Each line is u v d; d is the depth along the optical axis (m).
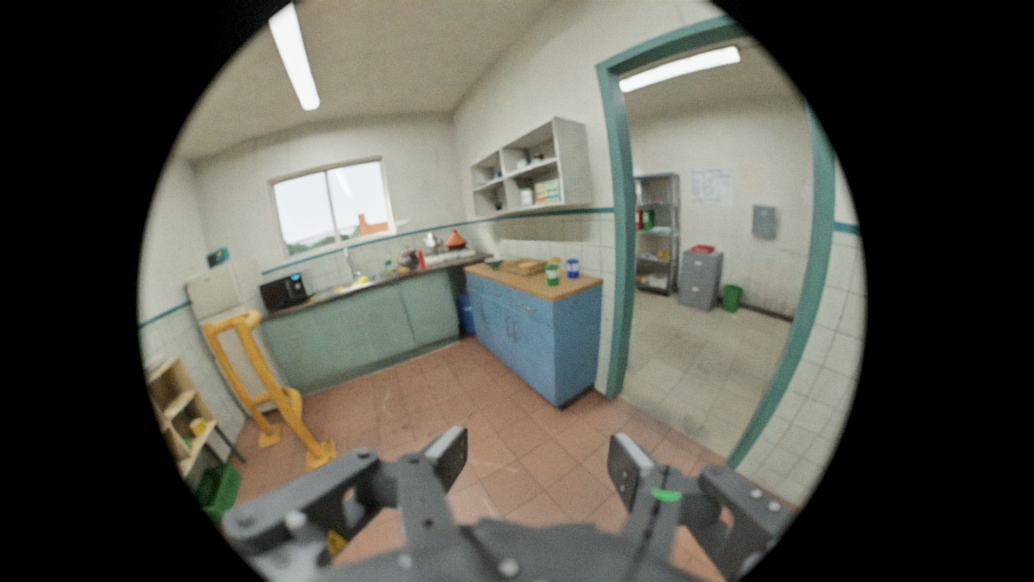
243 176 1.381
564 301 1.212
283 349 1.600
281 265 1.847
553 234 1.598
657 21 0.482
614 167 1.026
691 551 0.491
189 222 1.038
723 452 0.859
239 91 0.685
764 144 1.404
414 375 2.091
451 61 1.349
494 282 1.688
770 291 1.865
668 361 1.737
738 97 1.366
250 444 1.147
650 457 0.077
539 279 1.468
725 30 0.311
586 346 1.417
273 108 1.087
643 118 2.602
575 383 1.463
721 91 1.388
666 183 2.742
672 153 2.483
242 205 1.459
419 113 2.157
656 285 3.160
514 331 1.539
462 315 2.677
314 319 1.719
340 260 2.178
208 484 0.626
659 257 2.979
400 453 1.268
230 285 1.199
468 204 2.665
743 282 2.176
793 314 1.622
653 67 1.337
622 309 1.263
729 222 2.149
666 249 3.091
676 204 2.584
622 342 1.349
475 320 2.292
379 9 0.642
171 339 0.751
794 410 0.487
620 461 0.083
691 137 2.157
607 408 1.436
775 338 1.538
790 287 1.618
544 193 1.360
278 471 0.994
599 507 0.836
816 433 0.377
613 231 1.174
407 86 1.580
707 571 0.378
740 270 2.181
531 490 0.993
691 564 0.440
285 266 1.869
